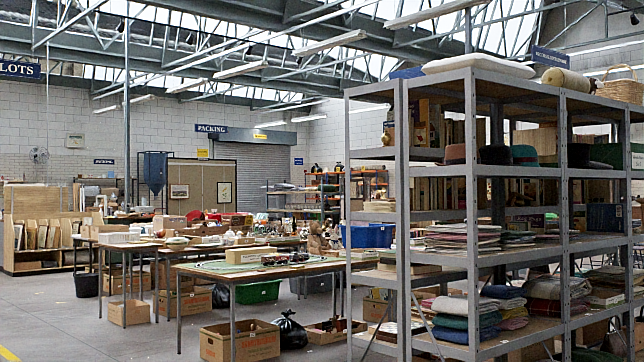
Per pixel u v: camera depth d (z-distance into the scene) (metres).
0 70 6.936
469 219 2.733
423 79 2.948
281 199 20.589
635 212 10.739
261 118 20.175
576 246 3.397
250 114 19.878
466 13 7.002
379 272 3.388
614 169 4.054
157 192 17.010
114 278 7.661
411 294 2.990
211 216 9.085
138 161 17.126
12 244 9.410
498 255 2.856
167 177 11.714
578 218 4.724
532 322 3.326
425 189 3.495
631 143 4.014
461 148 2.918
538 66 14.760
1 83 14.864
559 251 3.262
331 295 7.423
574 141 4.813
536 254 3.096
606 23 10.874
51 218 10.343
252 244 6.715
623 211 4.191
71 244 10.004
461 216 3.408
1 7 12.794
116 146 16.790
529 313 3.570
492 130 3.637
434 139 3.522
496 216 3.645
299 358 4.618
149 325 5.833
